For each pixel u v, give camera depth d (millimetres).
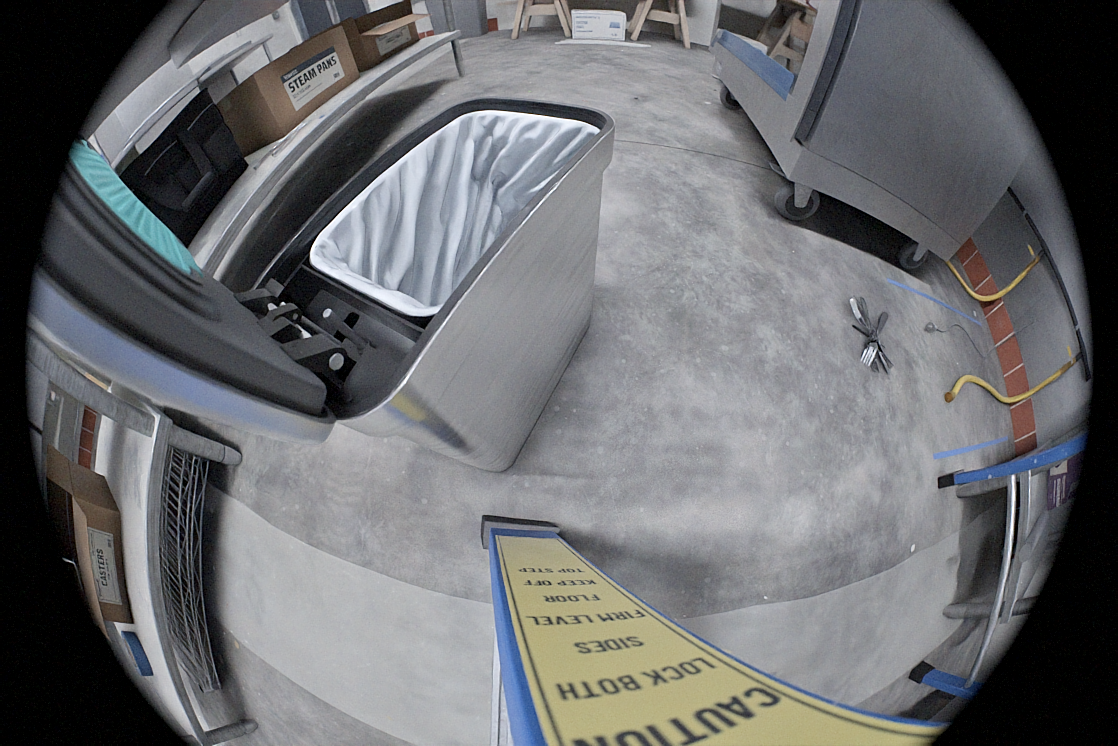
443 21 1624
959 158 199
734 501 421
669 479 442
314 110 580
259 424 74
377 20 772
